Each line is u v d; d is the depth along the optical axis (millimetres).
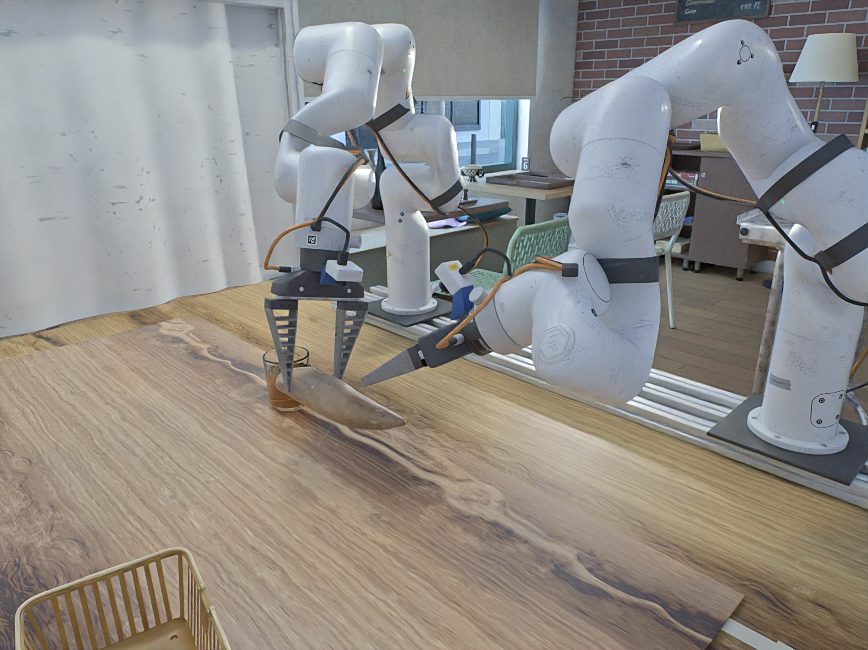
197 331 1386
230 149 1609
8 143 1293
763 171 749
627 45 4937
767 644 594
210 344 1313
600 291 629
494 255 4394
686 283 4371
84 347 1300
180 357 1248
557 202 5592
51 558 705
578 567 689
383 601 643
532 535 739
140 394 1093
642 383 642
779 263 1647
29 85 1295
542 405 1054
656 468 875
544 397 1082
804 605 640
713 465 882
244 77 1604
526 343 678
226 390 1107
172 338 1346
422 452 912
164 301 1586
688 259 4583
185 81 1505
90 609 635
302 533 744
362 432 967
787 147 725
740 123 723
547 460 895
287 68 1627
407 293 1379
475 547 720
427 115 1228
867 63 3909
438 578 674
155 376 1163
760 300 4004
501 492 819
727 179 4257
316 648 589
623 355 609
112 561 700
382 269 3679
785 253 835
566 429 978
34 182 1345
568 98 5345
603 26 5035
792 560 701
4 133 1284
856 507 791
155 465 882
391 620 620
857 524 760
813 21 4051
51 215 1382
